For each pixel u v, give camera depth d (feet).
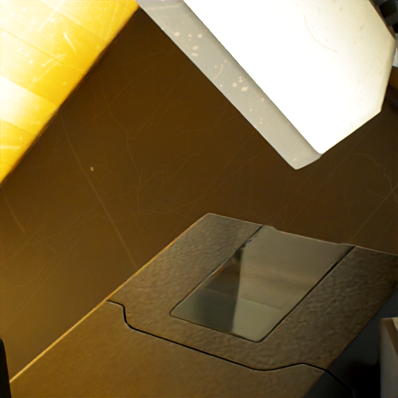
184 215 1.482
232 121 1.481
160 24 0.839
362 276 0.658
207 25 0.855
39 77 1.703
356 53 0.942
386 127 1.307
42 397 0.623
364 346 0.605
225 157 1.467
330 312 0.633
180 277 0.703
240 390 0.589
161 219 1.509
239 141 1.460
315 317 0.632
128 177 1.582
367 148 1.316
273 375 0.594
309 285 0.662
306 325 0.627
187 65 1.578
